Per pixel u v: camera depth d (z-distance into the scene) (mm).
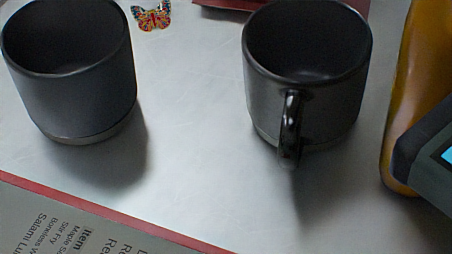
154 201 519
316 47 565
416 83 425
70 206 515
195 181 528
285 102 480
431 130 359
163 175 533
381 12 635
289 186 522
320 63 575
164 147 549
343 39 544
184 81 592
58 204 516
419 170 353
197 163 539
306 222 503
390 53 603
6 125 569
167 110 573
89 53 587
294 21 548
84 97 508
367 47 496
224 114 568
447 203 351
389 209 507
